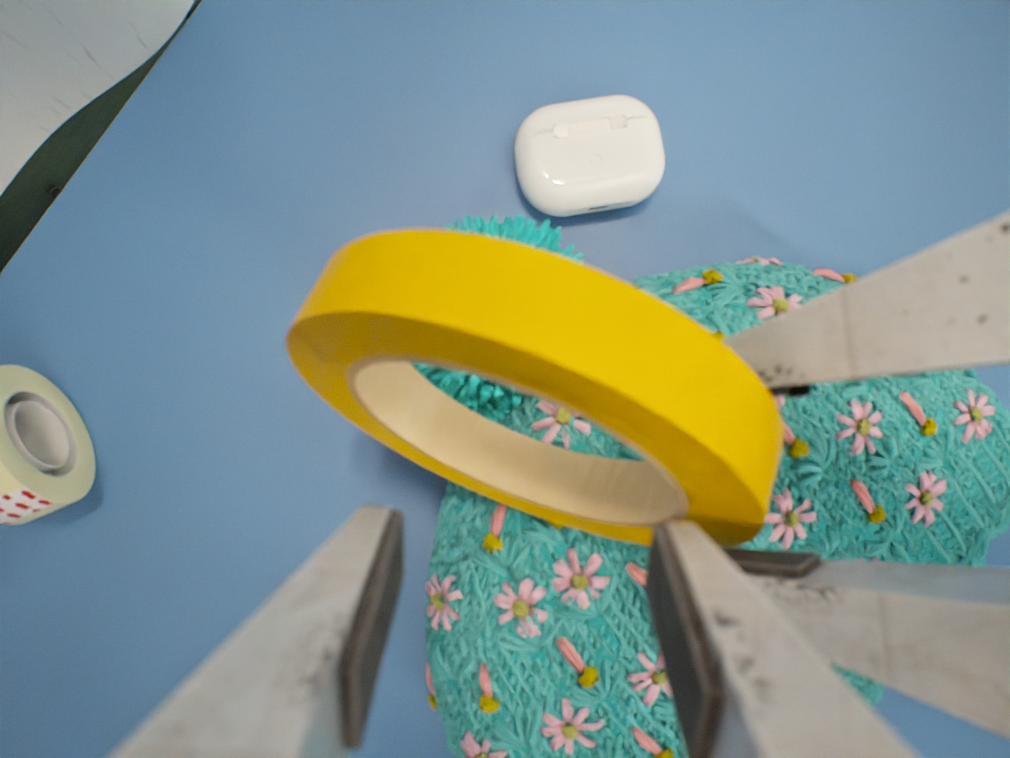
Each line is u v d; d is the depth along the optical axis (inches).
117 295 10.65
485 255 4.09
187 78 10.98
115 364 10.55
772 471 4.75
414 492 10.46
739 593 3.33
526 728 8.34
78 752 10.04
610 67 11.12
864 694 9.32
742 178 10.99
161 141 10.88
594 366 3.81
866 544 8.96
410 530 10.41
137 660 10.17
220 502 10.39
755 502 4.56
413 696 10.19
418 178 10.90
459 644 8.52
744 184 10.99
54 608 10.21
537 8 11.19
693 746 2.98
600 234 10.87
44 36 9.47
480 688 8.46
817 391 8.54
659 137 10.27
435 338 4.15
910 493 9.23
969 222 11.00
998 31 11.30
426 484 10.47
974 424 9.55
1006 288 3.74
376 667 3.36
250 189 10.83
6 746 10.03
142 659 10.17
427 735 10.14
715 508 5.00
